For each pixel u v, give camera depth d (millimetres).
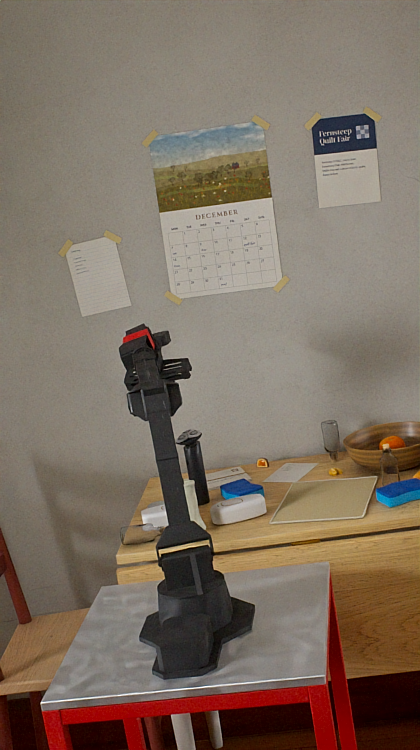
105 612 2130
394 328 2734
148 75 2659
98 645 1989
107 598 2197
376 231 2690
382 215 2681
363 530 2269
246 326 2762
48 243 2760
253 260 2726
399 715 2917
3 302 2799
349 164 2662
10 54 2675
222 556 2288
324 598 2025
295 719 2943
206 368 2792
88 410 2838
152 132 2683
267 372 2781
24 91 2690
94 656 1947
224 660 1848
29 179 2732
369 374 2762
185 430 2828
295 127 2656
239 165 2683
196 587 1934
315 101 2640
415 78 2612
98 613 2131
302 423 2800
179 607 1934
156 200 2717
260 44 2624
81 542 2912
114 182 2717
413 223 2679
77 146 2706
